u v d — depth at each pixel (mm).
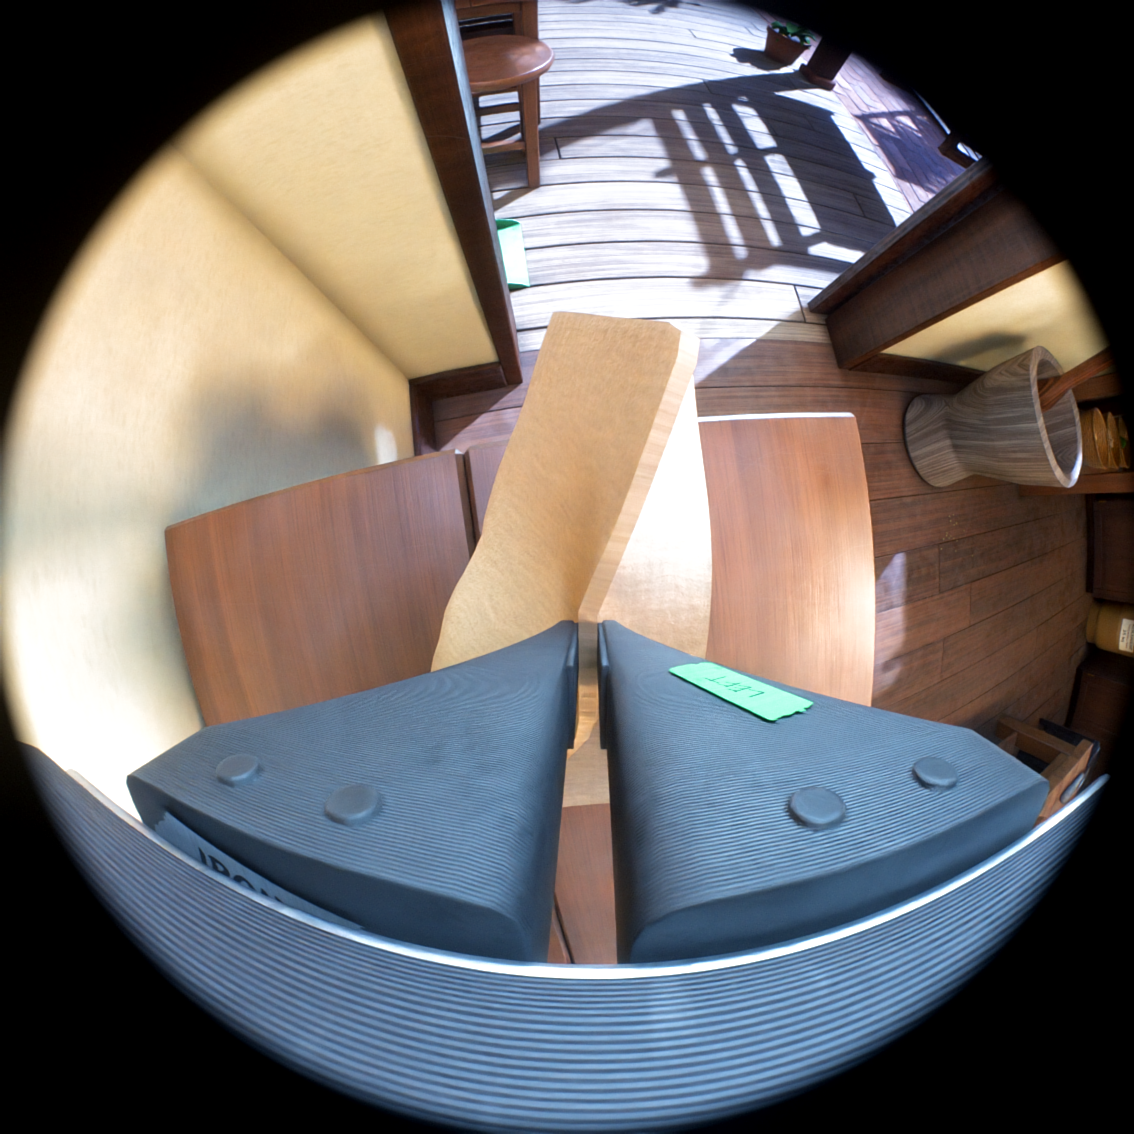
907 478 1008
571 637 85
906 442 986
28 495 84
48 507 99
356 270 407
